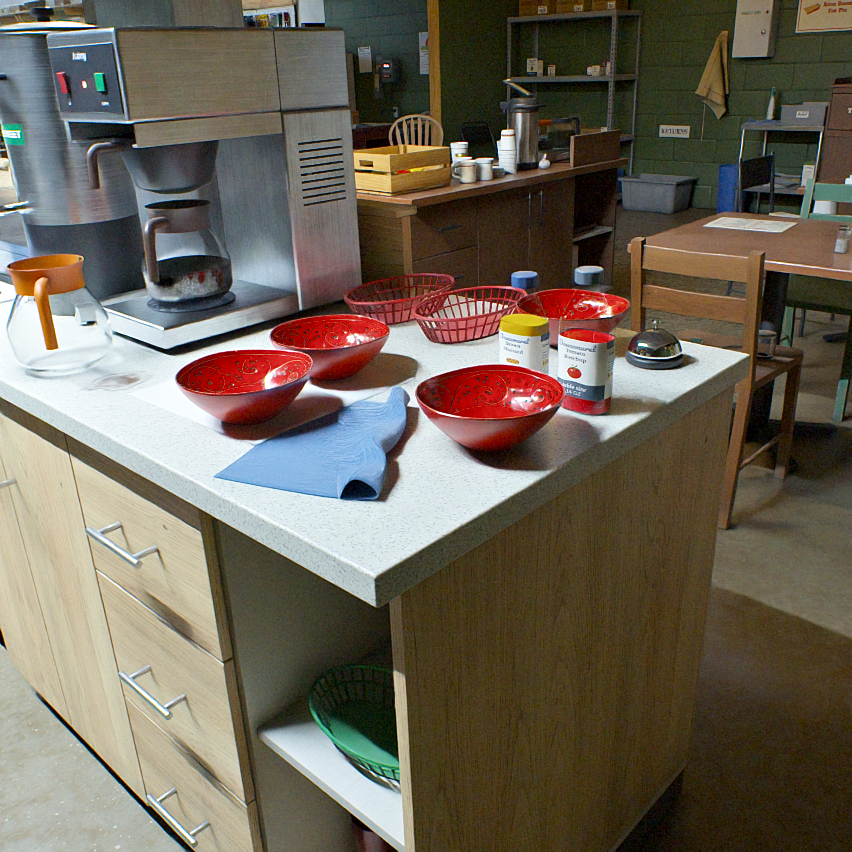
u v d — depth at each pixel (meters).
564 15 7.657
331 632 1.248
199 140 1.323
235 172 1.558
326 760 1.123
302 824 1.312
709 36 7.278
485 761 1.029
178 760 1.363
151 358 1.376
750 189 6.952
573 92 8.339
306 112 1.454
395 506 0.890
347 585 0.807
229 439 1.065
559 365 1.103
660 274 5.546
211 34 1.290
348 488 0.926
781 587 2.282
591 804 1.312
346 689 1.221
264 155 1.484
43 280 1.231
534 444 1.020
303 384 1.086
